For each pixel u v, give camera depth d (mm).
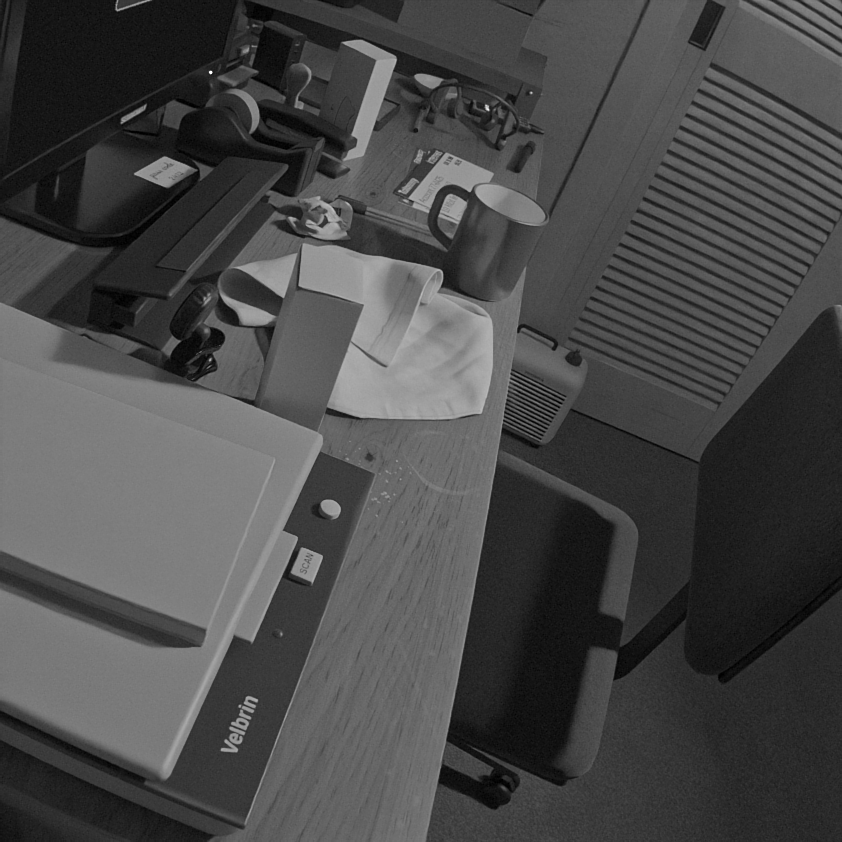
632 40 1527
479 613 934
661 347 1967
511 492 1104
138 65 702
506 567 1002
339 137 932
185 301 564
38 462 430
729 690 1566
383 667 484
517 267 825
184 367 597
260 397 573
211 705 394
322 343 526
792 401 829
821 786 1432
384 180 997
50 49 547
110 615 395
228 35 872
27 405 458
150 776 345
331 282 514
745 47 1503
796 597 650
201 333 587
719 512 857
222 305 702
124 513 424
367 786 423
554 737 831
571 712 862
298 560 475
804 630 1771
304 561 476
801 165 1625
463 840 1180
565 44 1573
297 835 390
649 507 1931
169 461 461
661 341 1966
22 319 535
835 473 657
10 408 452
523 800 1261
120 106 708
